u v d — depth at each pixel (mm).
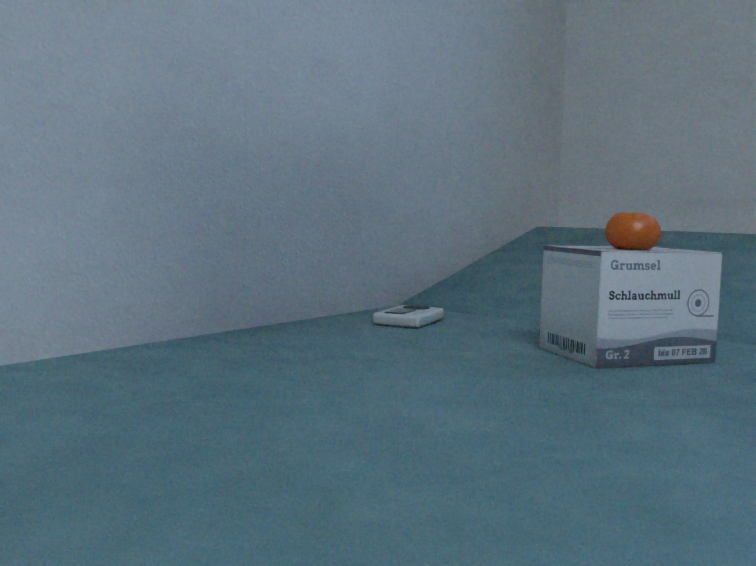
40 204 716
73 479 374
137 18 790
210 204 895
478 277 1250
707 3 1583
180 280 866
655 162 1668
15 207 695
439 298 1161
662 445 458
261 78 950
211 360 685
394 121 1202
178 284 864
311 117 1035
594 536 323
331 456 423
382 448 440
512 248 1413
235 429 471
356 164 1127
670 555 306
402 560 297
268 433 464
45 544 300
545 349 783
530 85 1622
